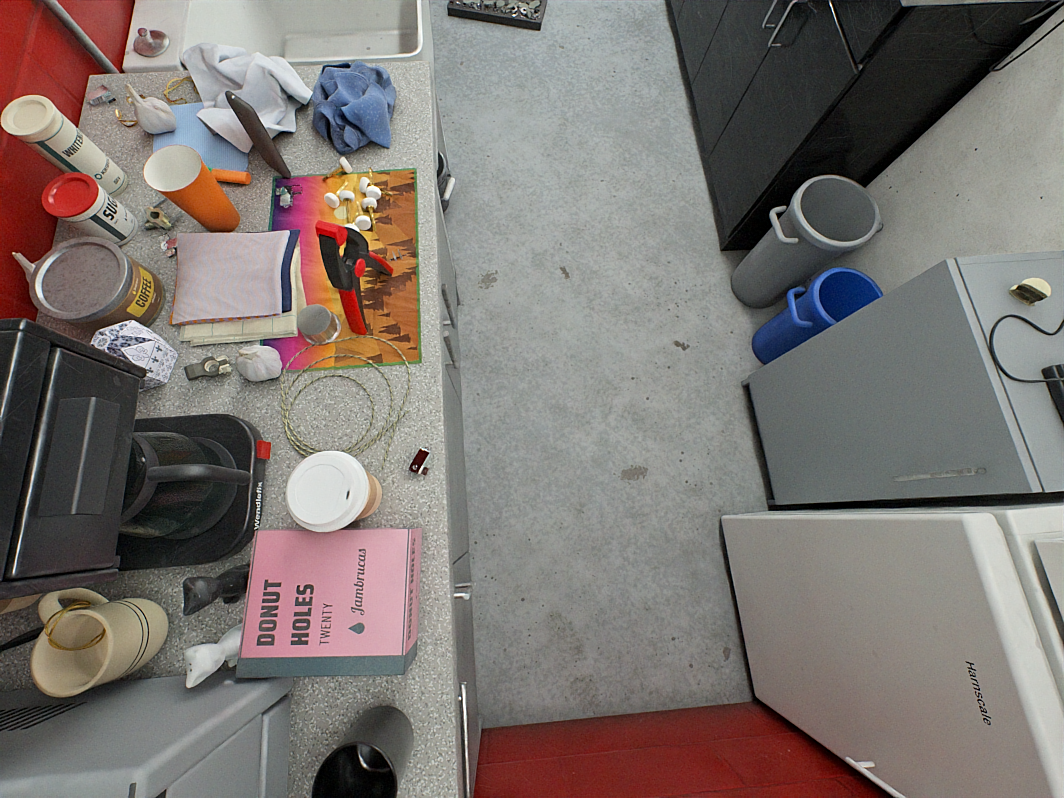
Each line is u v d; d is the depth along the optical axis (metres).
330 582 0.502
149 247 0.688
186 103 0.758
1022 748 0.616
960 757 0.705
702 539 1.467
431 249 0.696
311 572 0.505
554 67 1.984
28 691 0.512
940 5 0.916
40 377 0.322
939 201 1.190
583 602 1.410
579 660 1.367
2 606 0.511
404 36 1.287
